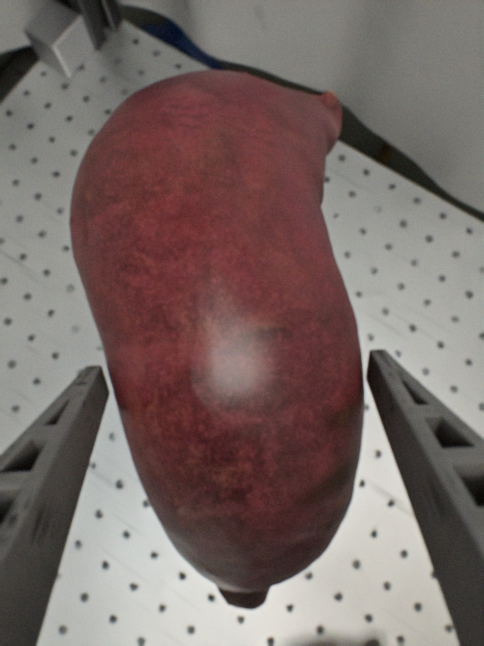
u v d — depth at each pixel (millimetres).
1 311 348
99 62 398
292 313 85
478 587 58
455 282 351
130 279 88
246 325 82
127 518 314
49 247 359
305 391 86
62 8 367
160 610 304
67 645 297
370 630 298
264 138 102
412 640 297
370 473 320
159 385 85
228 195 90
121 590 304
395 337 342
